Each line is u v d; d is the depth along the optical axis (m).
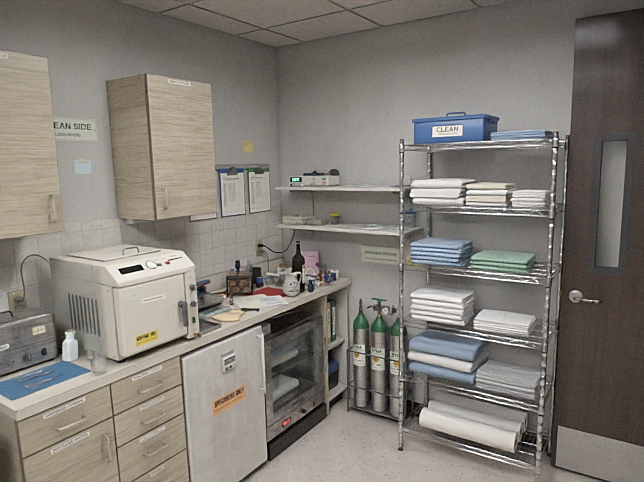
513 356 2.897
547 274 2.318
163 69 2.750
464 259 2.676
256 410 2.678
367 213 3.313
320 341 3.224
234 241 3.316
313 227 3.211
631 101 2.271
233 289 3.013
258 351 2.658
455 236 2.992
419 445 2.971
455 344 2.733
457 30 2.810
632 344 2.410
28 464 1.672
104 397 1.900
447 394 3.051
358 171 3.306
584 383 2.562
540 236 2.719
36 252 2.238
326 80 3.344
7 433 1.689
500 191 2.421
